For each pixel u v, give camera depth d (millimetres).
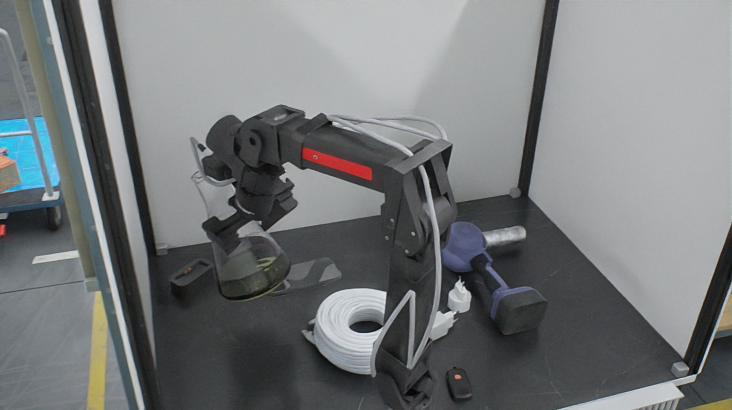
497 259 1413
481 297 1312
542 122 1510
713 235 1074
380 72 1363
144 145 1295
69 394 2286
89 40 862
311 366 1156
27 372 2365
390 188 811
